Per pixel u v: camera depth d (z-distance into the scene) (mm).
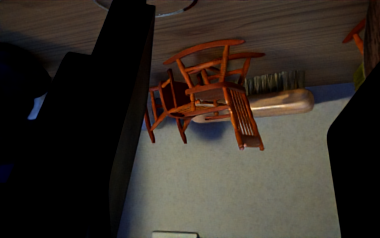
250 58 320
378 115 71
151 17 64
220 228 514
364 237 68
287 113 394
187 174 541
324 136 475
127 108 52
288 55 338
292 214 479
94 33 268
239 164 513
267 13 240
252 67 378
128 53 58
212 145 531
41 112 57
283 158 491
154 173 562
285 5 229
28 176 51
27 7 221
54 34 268
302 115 488
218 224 515
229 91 292
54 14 233
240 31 272
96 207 50
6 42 282
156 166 562
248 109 312
